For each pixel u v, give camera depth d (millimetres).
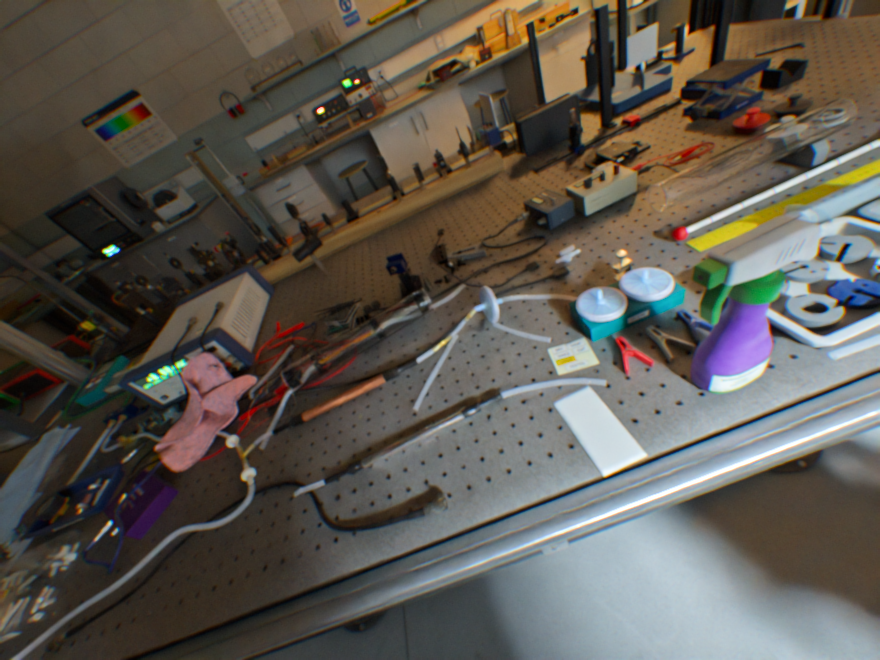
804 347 343
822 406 313
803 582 799
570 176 787
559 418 390
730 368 312
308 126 3146
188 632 381
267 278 1028
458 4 2825
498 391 448
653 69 988
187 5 2511
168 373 700
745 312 279
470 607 1010
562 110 886
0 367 2213
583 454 353
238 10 2581
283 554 403
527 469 364
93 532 559
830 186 472
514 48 2500
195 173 3152
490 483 369
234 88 2866
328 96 2996
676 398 356
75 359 1194
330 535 397
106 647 406
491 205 838
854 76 635
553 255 605
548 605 946
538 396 420
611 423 363
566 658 861
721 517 935
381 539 372
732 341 299
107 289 3665
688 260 479
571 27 2505
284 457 516
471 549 345
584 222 639
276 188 2777
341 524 402
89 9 2422
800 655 730
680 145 702
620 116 916
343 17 2728
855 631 724
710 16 1129
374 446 463
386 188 1274
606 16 748
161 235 2881
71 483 649
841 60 691
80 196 2636
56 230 3247
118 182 2938
